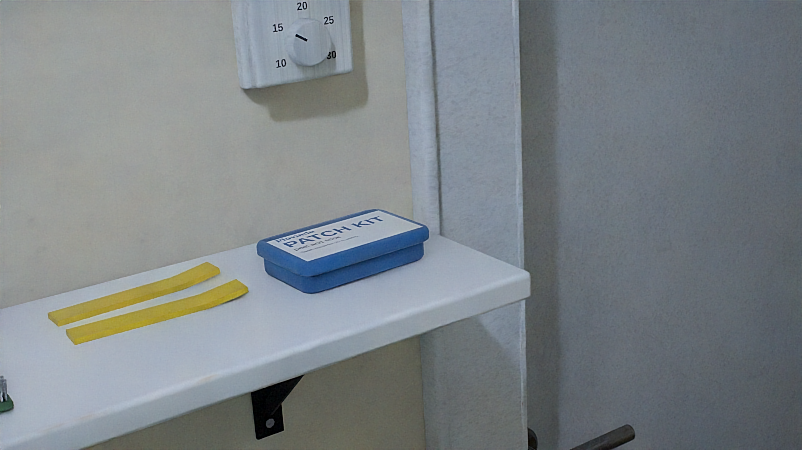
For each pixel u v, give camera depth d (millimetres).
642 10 1122
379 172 864
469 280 712
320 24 759
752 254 1326
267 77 757
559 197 1117
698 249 1265
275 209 817
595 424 1234
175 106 753
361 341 653
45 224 720
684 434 1334
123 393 584
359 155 849
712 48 1196
